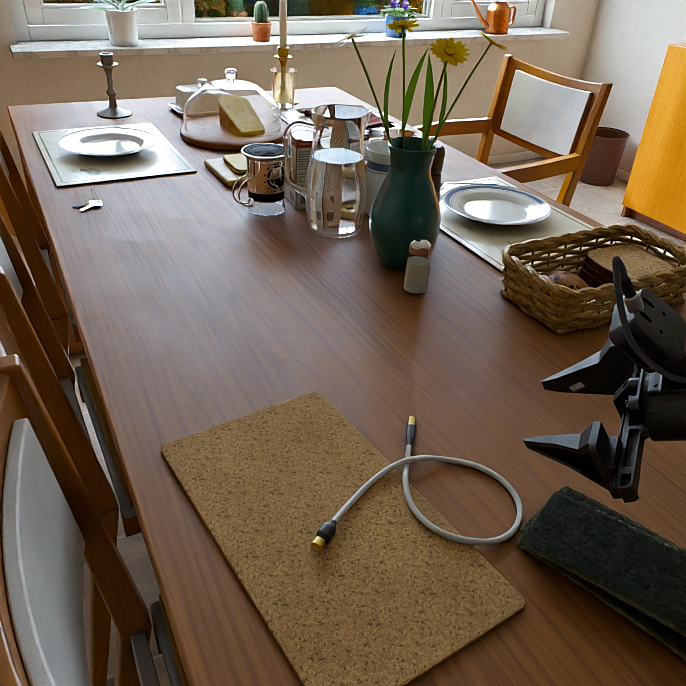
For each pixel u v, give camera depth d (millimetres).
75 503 751
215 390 821
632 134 3780
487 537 648
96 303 982
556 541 619
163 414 779
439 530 639
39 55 2613
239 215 1279
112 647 1348
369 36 3274
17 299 822
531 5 3703
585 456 553
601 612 585
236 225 1240
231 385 831
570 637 563
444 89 989
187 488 678
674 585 583
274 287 1047
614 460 508
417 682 524
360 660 533
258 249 1159
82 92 2862
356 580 595
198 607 570
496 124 2251
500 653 548
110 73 1755
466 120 2213
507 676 532
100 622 1176
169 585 587
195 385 828
